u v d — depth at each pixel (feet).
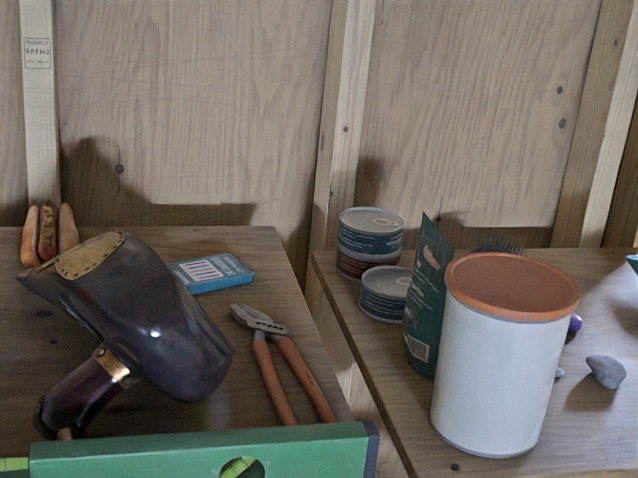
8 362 3.037
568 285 2.962
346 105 4.186
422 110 4.593
